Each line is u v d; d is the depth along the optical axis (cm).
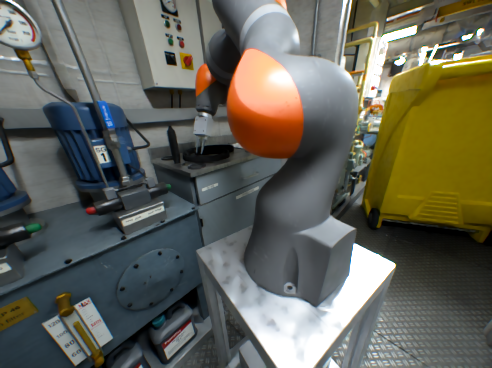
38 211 84.0
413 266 137.0
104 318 64.8
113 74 89.9
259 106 27.3
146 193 68.4
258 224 41.9
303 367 29.2
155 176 115.8
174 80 95.0
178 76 95.9
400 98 146.3
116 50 88.7
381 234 171.5
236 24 43.5
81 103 64.2
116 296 65.6
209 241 102.3
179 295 86.3
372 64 209.5
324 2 92.0
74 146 67.7
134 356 77.0
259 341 32.6
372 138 419.2
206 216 96.3
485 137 127.0
